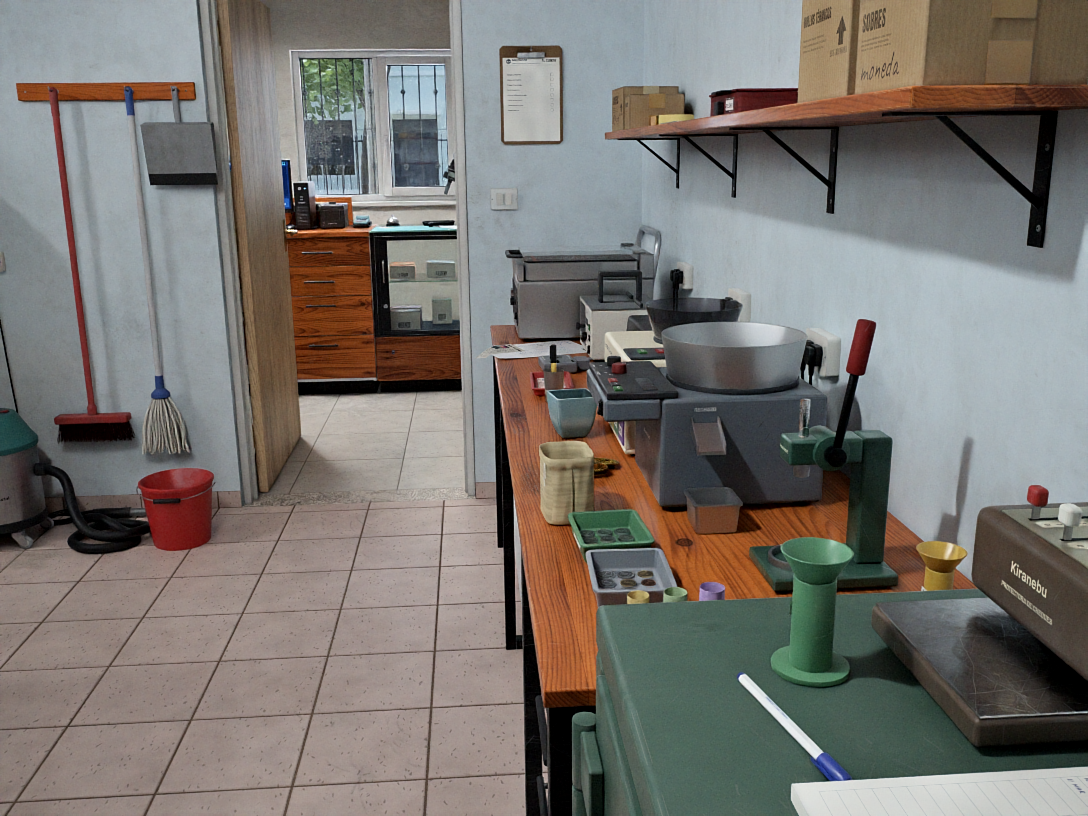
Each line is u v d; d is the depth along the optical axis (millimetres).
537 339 3136
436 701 2573
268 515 3919
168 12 3548
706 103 2769
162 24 3556
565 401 1999
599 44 3686
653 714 765
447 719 2491
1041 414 1182
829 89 1281
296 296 6138
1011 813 628
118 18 3540
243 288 3955
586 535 1505
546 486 1564
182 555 3535
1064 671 762
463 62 3665
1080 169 1093
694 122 1963
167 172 3625
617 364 1697
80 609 3121
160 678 2702
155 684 2672
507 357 2861
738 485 1614
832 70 1269
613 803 817
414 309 6055
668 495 1609
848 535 1376
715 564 1414
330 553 3538
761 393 1595
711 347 1577
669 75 3254
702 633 892
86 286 3757
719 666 835
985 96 1016
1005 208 1247
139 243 3734
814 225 1936
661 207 3454
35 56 3550
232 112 3791
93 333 3802
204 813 2145
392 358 5833
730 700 783
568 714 1103
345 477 4370
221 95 3702
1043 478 1181
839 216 1804
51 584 3307
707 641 878
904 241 1539
